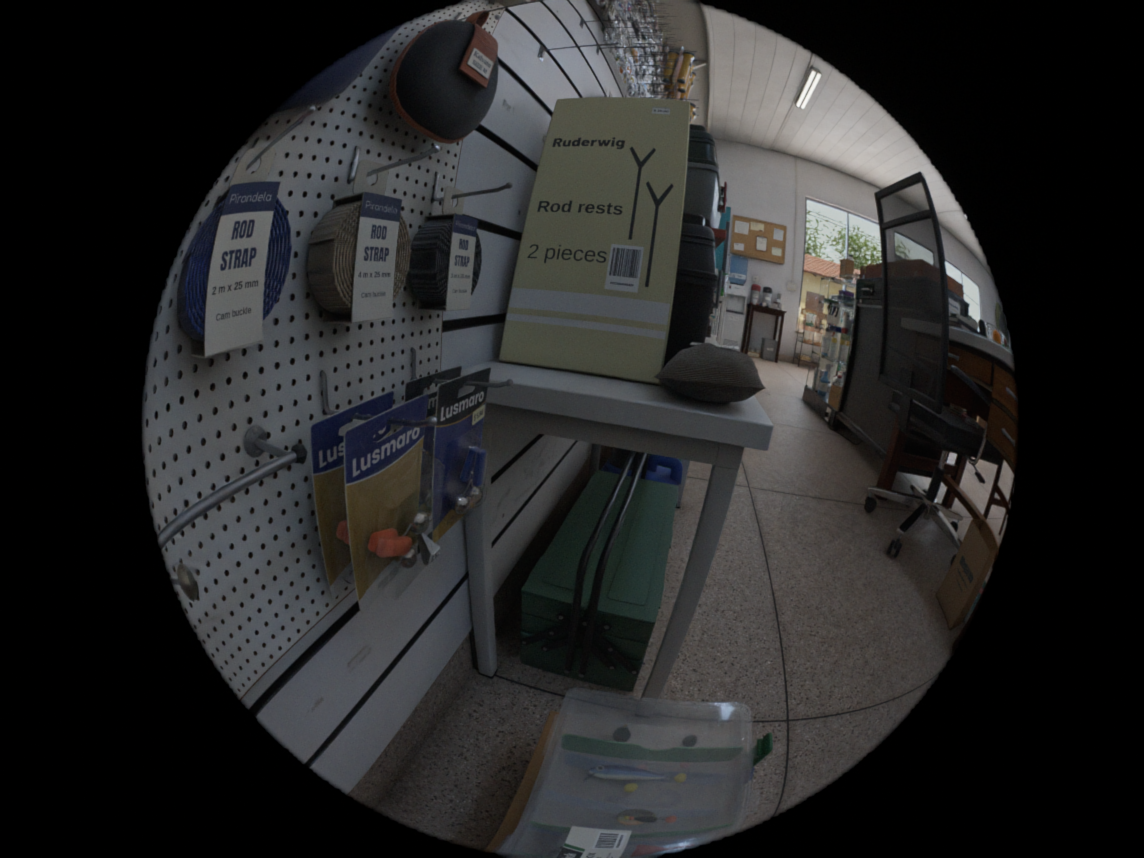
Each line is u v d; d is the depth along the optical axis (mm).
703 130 481
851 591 819
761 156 4760
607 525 765
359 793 216
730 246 5357
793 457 1740
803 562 960
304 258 179
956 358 813
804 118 3180
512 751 444
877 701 442
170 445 102
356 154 182
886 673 512
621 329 442
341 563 234
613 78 745
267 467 144
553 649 586
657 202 423
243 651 138
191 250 72
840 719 441
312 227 177
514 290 471
